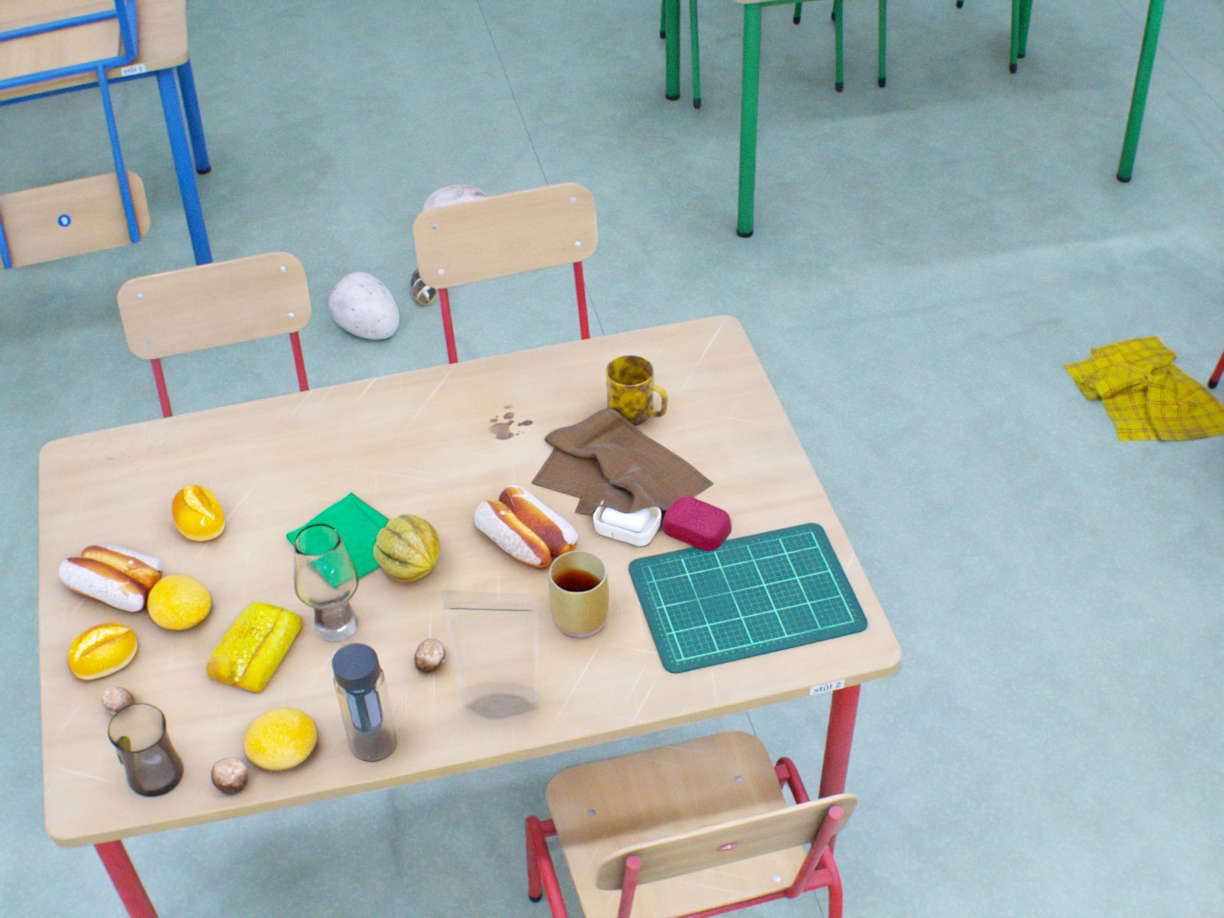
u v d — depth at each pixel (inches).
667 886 88.73
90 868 106.21
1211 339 145.94
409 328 148.22
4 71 126.57
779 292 151.31
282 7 195.17
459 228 113.49
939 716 115.33
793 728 114.89
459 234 113.70
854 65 182.02
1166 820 107.95
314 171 167.62
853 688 90.28
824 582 91.37
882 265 154.24
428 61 183.90
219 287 109.02
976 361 143.84
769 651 87.79
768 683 86.34
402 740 83.85
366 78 181.46
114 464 99.32
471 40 187.30
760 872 89.28
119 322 149.86
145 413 140.35
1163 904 103.00
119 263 156.74
